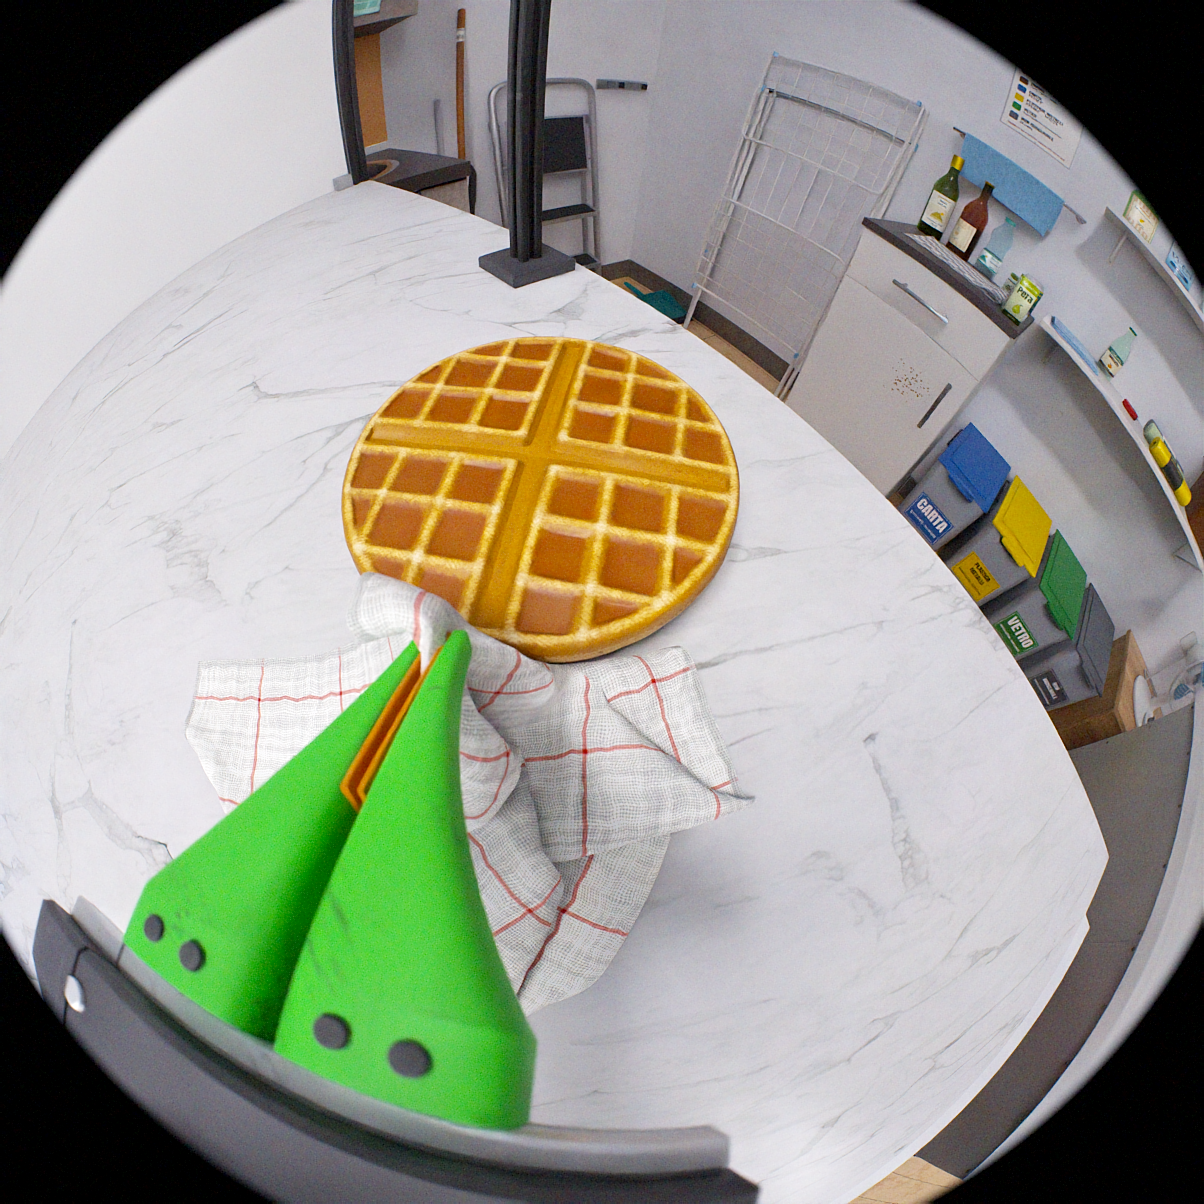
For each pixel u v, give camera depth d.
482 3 0.379
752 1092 0.117
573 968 0.135
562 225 1.451
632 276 1.862
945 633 0.214
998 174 0.413
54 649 0.161
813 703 0.194
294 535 0.209
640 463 0.194
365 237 0.362
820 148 0.797
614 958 0.148
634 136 1.172
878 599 0.218
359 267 0.328
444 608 0.096
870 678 0.201
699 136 1.050
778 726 0.190
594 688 0.173
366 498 0.176
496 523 0.174
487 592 0.166
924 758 0.186
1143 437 0.455
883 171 0.714
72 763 0.137
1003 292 0.608
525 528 0.176
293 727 0.172
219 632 0.185
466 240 0.348
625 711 0.180
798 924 0.155
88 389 0.277
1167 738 0.329
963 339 0.671
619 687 0.179
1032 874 0.157
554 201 1.325
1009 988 0.125
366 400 0.249
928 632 0.213
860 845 0.169
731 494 0.187
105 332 0.332
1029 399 0.825
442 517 0.175
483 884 0.136
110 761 0.146
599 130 1.090
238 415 0.244
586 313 0.295
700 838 0.169
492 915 0.132
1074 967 0.229
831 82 0.549
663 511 0.182
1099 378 0.497
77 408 0.263
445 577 0.166
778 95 0.711
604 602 0.166
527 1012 0.125
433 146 0.872
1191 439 0.330
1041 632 0.868
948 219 0.642
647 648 0.200
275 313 0.298
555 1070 0.123
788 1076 0.120
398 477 0.182
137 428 0.242
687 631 0.204
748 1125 0.107
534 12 0.098
